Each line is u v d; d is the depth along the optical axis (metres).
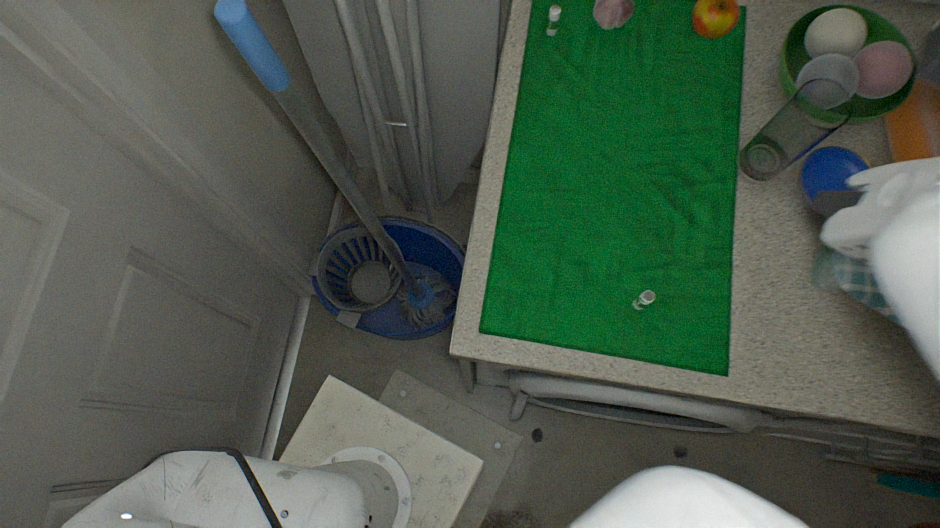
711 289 0.794
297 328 1.698
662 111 0.863
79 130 0.780
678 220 0.820
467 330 0.785
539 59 0.887
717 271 0.800
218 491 0.445
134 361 0.985
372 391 1.653
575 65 0.883
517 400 1.118
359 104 1.353
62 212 0.781
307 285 1.620
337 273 1.526
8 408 0.735
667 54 0.887
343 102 1.356
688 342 0.776
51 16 0.610
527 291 0.796
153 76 0.782
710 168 0.838
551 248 0.810
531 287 0.798
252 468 0.466
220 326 1.272
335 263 1.577
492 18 1.038
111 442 0.952
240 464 0.459
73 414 0.853
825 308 0.787
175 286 1.088
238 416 1.431
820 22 0.807
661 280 0.798
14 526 0.775
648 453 1.602
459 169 1.558
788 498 1.569
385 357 1.677
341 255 1.581
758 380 0.764
